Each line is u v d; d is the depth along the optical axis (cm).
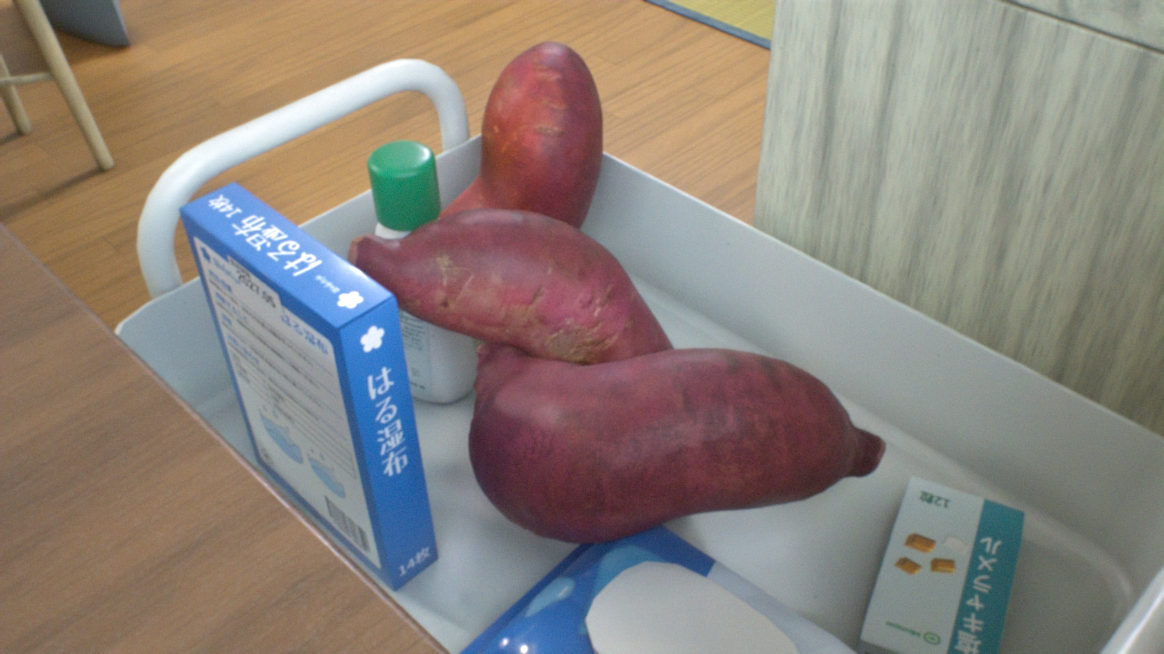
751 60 221.2
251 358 44.8
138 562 20.6
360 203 56.7
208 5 246.2
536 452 41.0
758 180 57.9
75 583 20.3
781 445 40.6
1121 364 47.3
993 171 47.3
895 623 42.7
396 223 48.6
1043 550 47.5
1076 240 46.0
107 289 168.9
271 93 214.7
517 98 54.3
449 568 47.4
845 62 50.2
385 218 48.7
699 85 213.8
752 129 201.0
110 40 229.3
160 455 22.7
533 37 230.7
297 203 185.6
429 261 44.7
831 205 55.0
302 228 54.7
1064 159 44.6
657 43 227.5
